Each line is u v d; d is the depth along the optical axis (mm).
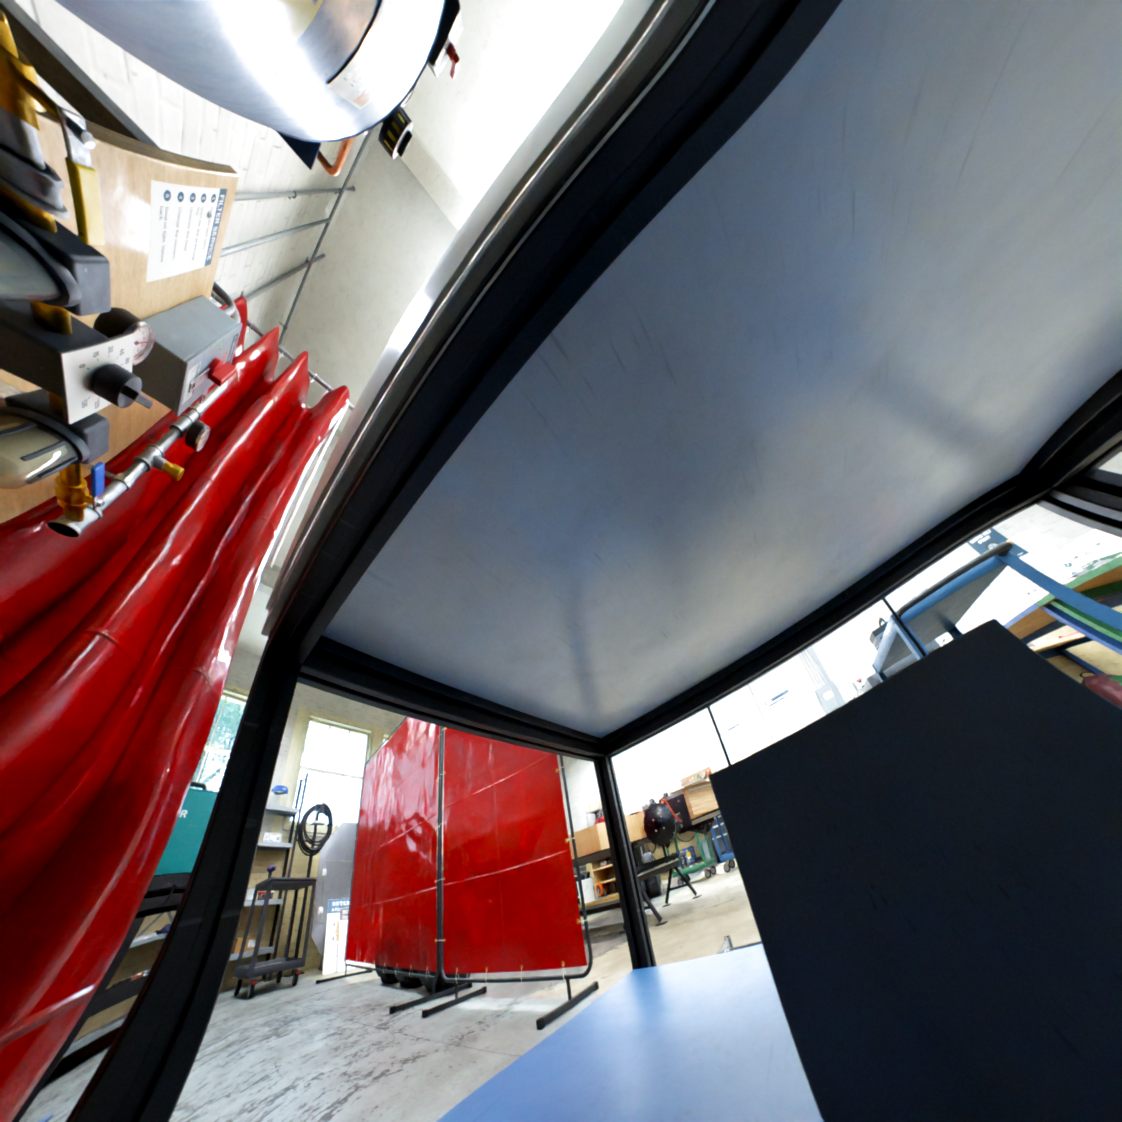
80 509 457
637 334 264
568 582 459
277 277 1658
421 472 260
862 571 630
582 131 175
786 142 187
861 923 226
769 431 353
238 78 212
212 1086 1174
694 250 228
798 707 6197
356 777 5508
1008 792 201
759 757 328
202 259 560
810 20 131
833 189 207
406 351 269
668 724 848
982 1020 183
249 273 1334
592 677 672
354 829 4385
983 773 210
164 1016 198
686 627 614
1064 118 210
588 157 161
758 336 279
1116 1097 165
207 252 564
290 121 298
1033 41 184
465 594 435
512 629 507
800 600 648
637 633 590
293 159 1174
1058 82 198
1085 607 913
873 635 1712
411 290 2472
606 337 262
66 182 345
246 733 310
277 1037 1464
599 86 181
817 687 6072
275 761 322
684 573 499
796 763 303
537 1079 342
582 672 648
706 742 7228
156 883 1124
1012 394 376
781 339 283
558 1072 347
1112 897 175
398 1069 970
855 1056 204
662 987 519
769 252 233
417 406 226
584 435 318
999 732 212
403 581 397
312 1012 1789
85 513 479
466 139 1937
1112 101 213
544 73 1780
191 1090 1212
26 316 318
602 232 179
